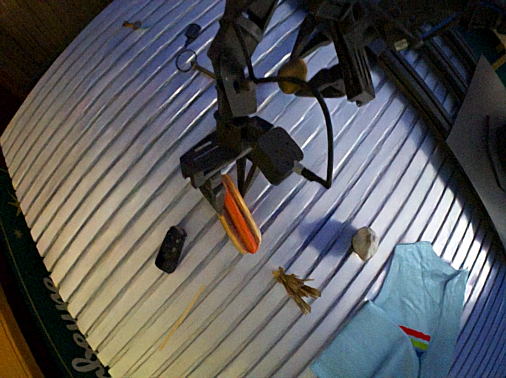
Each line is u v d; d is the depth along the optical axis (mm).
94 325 418
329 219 442
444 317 403
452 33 481
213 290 422
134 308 426
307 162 459
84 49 506
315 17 300
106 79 489
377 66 496
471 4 156
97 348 408
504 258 424
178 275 426
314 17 301
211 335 409
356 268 428
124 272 425
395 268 424
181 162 316
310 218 442
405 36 226
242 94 290
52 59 1412
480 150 420
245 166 419
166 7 520
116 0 530
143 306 415
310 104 478
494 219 394
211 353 404
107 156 460
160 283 424
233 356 414
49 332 572
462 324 402
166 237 427
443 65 461
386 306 413
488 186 406
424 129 473
